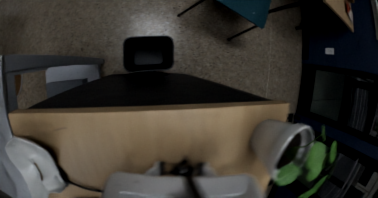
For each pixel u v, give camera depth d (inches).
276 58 56.98
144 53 40.74
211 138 10.20
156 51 41.75
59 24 28.71
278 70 58.72
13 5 15.03
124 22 36.63
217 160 10.87
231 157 11.26
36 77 29.02
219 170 11.21
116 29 36.36
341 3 26.49
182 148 9.65
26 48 24.70
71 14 29.56
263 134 10.05
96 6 32.11
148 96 12.85
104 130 7.71
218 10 44.72
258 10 30.06
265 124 10.69
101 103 9.81
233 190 6.43
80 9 30.34
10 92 5.43
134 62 40.34
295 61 61.46
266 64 55.83
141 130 8.48
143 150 8.79
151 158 9.09
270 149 8.76
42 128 6.06
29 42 24.81
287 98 64.49
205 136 10.00
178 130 9.26
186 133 9.49
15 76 22.17
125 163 8.57
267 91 59.00
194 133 9.67
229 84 52.29
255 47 52.44
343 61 41.71
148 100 11.47
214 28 45.85
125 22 36.73
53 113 6.30
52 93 25.70
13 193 4.83
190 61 45.99
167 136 9.11
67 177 7.14
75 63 19.58
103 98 11.29
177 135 9.32
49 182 6.07
